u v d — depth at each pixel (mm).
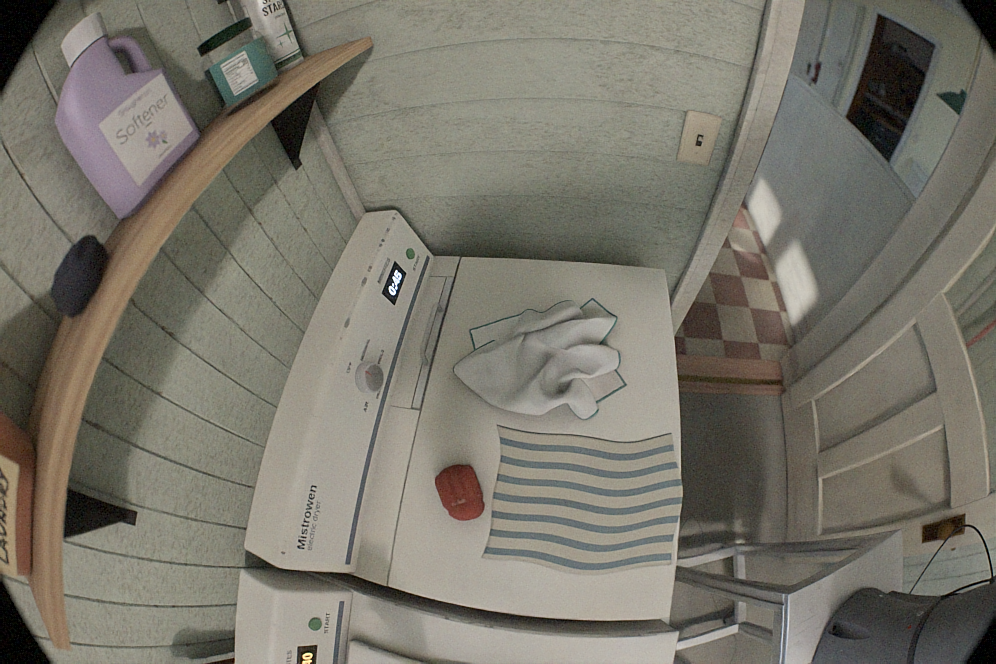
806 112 1167
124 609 143
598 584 432
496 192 717
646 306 671
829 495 873
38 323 113
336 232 726
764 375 1470
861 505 674
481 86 505
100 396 208
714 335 1622
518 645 390
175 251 324
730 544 1065
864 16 905
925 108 782
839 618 266
